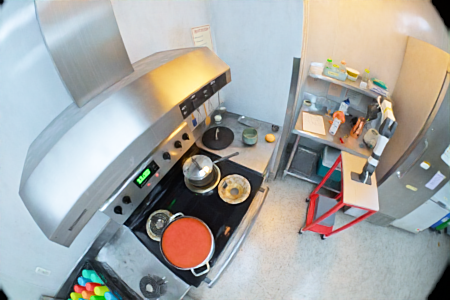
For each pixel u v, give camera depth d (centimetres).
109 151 26.9
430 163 30.9
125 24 45.7
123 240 70.8
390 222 82.2
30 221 26.3
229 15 79.4
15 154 21.3
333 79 92.7
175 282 54.6
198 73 44.6
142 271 58.2
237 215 78.1
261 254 127.7
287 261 116.7
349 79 91.7
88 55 26.8
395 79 64.9
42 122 31.3
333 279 87.2
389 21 36.6
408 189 53.7
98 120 27.1
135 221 78.0
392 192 68.0
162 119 35.5
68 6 13.7
